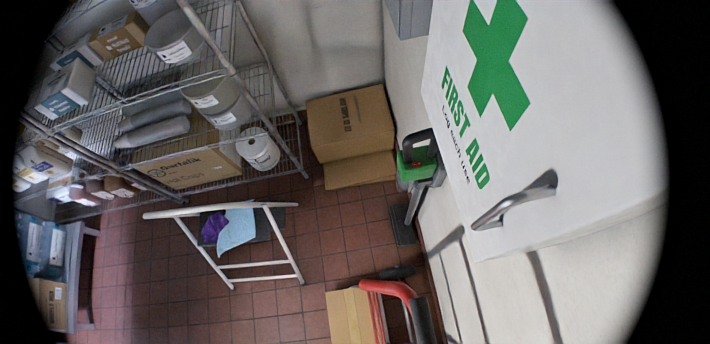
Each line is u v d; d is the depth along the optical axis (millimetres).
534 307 458
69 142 1120
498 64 218
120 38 998
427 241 1432
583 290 322
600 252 286
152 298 1776
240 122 1319
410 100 1166
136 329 1714
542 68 166
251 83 1661
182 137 1396
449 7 285
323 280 1661
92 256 1962
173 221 1955
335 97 1786
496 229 290
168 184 1736
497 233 289
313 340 1551
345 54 1566
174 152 1441
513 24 184
